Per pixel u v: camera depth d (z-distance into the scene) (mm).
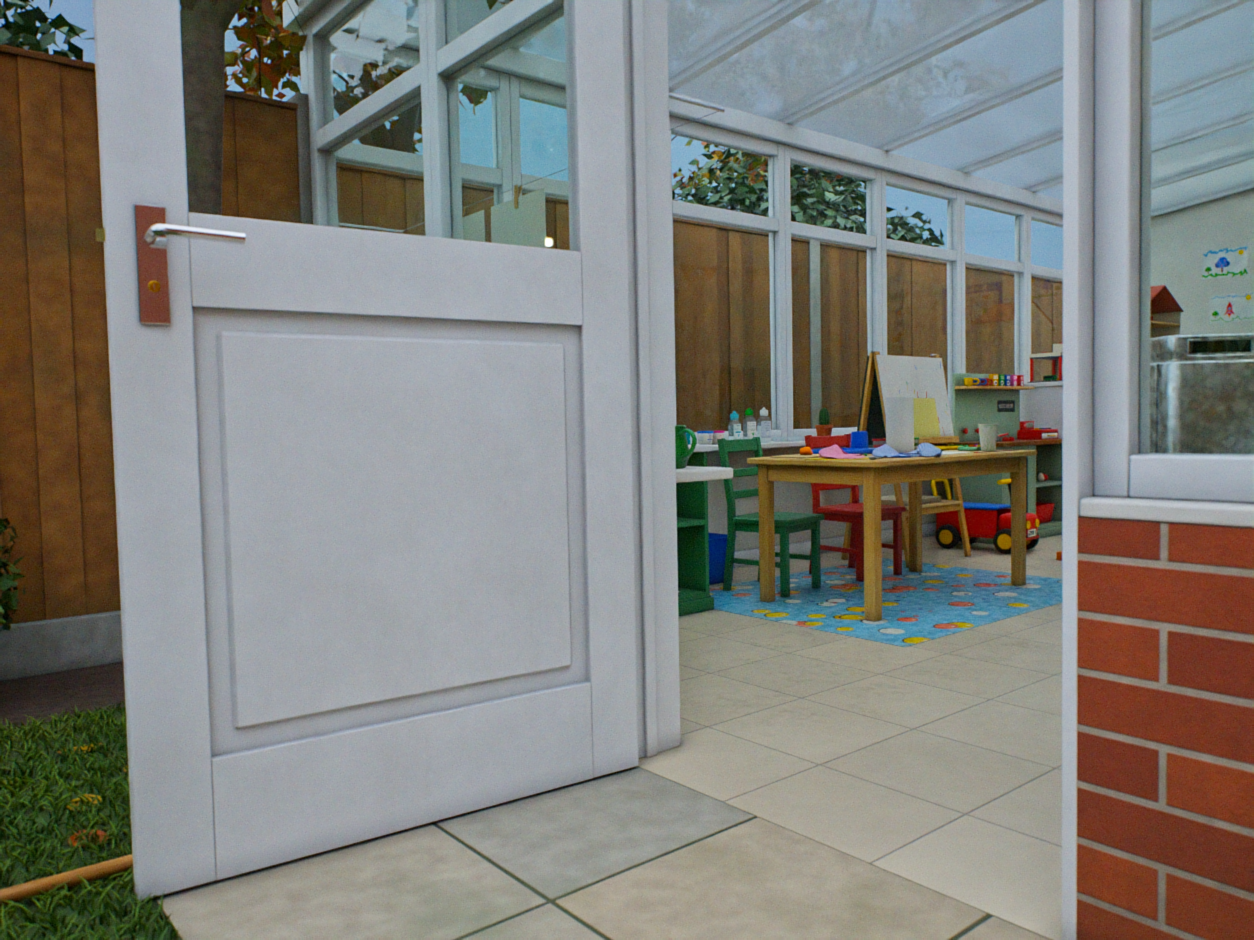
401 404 1627
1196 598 1117
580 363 1837
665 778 1873
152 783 1418
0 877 1496
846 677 2583
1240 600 1081
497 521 1738
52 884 1438
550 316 1782
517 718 1767
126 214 1377
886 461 3240
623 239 1870
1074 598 1230
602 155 1837
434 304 1650
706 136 4433
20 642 2749
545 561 1798
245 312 1487
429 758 1669
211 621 1472
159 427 1410
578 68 1801
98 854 1566
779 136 4692
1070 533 1230
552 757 1812
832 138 4952
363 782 1603
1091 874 1229
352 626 1590
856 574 4088
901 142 5154
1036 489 5716
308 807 1551
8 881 1486
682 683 2557
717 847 1566
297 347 1526
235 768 1485
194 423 1437
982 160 5663
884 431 4734
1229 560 1088
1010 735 2090
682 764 1954
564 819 1689
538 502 1785
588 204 1822
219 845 1475
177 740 1436
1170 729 1146
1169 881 1155
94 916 1351
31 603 2773
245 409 1483
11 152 2715
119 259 1374
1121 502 1180
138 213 1381
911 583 4009
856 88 4391
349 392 1576
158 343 1406
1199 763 1123
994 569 4335
